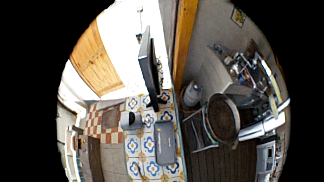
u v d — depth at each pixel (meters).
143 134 0.463
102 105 1.261
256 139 1.392
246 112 1.600
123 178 0.986
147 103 0.522
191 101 1.241
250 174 1.065
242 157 1.227
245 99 1.039
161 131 0.464
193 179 1.099
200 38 0.682
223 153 1.249
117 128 1.234
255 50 0.395
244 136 0.914
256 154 1.245
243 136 0.938
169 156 0.427
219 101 0.621
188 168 1.153
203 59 1.038
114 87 1.279
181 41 0.596
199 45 0.795
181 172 0.416
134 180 0.373
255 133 0.660
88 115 1.212
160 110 0.515
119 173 1.002
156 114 0.506
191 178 1.104
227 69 0.633
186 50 0.710
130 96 0.531
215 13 0.239
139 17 0.306
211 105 0.599
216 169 1.157
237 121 0.560
